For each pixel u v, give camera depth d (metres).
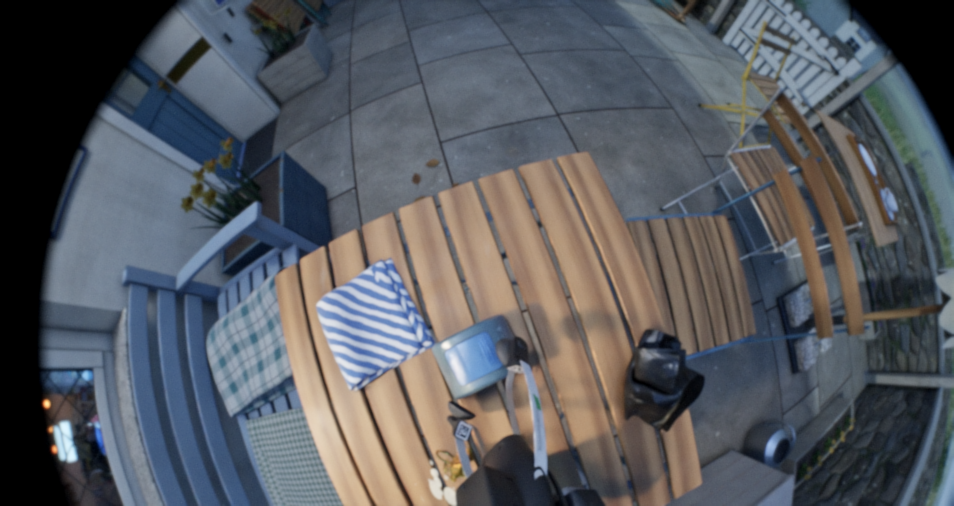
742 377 1.152
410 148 1.178
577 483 0.401
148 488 0.265
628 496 0.401
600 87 1.201
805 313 1.071
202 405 0.561
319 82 1.198
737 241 1.175
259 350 0.650
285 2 0.620
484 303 0.409
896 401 0.715
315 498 0.683
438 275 0.410
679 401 0.380
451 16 1.228
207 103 0.653
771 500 0.676
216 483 0.543
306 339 0.405
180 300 0.565
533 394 0.271
